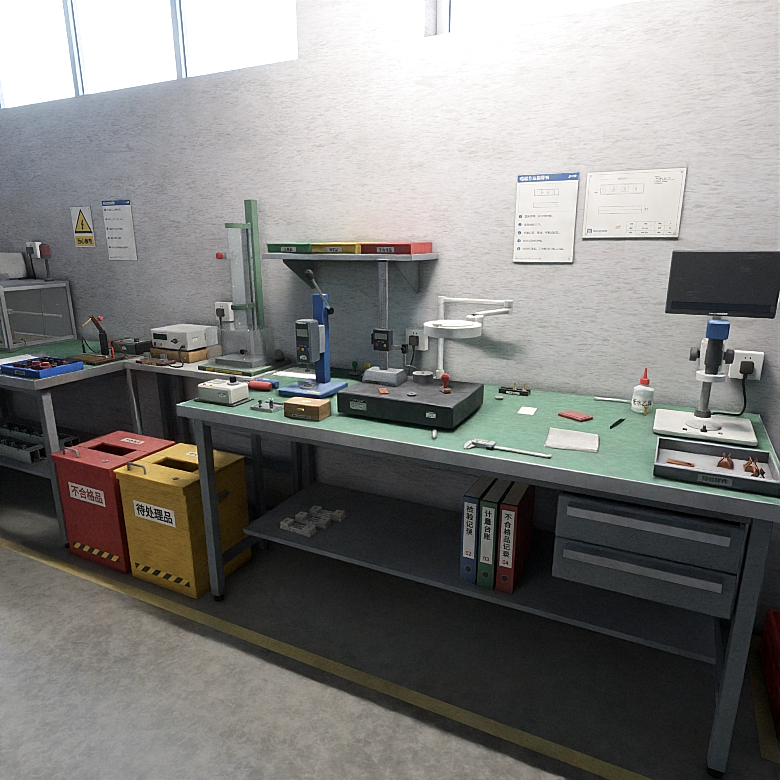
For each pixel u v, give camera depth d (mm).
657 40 1743
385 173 2235
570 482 1425
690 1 1685
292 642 1992
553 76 1893
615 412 1883
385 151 2214
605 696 1751
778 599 1970
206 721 1668
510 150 2008
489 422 1788
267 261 2587
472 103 2027
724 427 1662
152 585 2323
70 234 3131
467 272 2184
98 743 1597
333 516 2342
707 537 1304
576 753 1558
